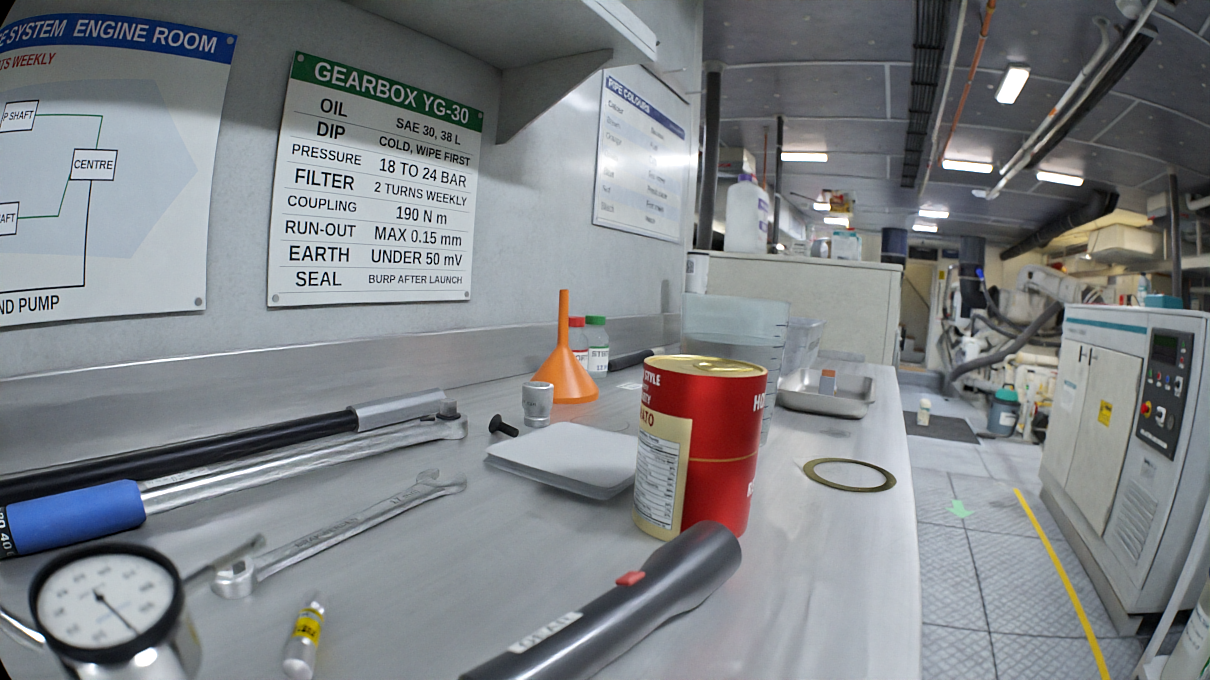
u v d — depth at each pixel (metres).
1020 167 2.504
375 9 0.476
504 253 0.767
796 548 0.306
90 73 0.225
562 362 0.670
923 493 2.514
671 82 1.191
